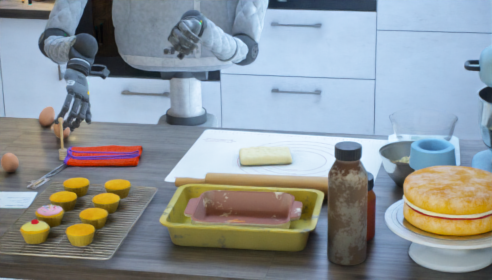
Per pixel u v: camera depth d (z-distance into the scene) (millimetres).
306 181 2726
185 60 3514
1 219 2660
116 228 2562
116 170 2943
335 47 4479
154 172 2926
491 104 2738
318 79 4534
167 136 3183
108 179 2885
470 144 3087
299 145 3096
